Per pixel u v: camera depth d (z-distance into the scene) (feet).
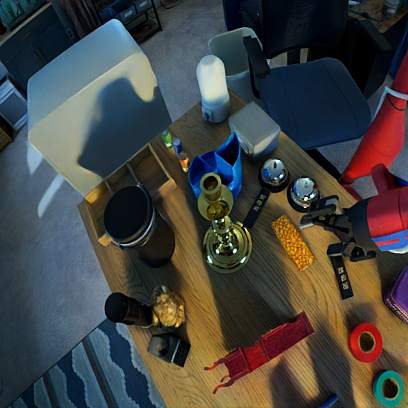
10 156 7.240
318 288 1.614
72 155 3.018
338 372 1.369
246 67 5.104
